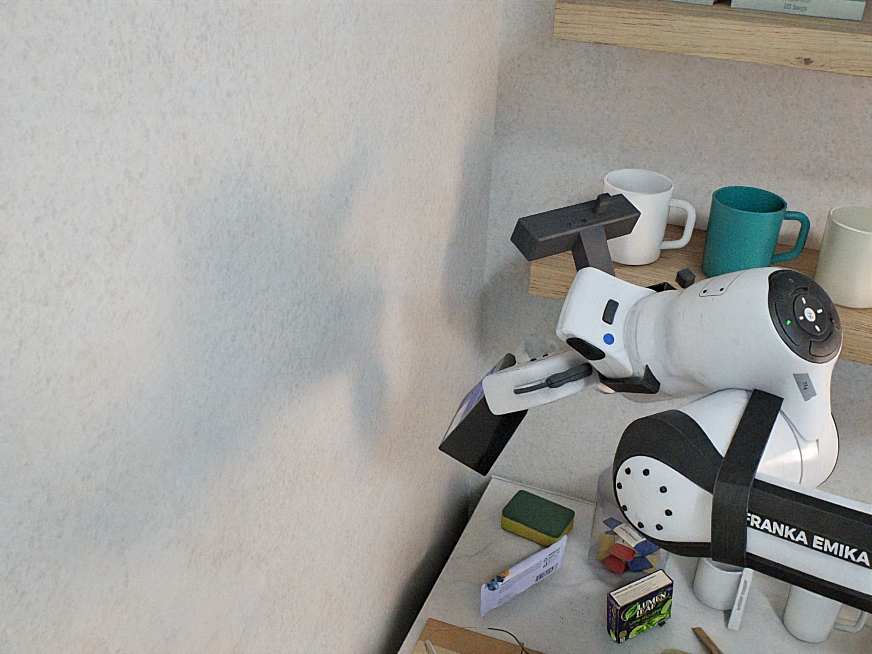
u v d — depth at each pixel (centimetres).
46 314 51.8
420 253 107.9
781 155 112.7
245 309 72.5
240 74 64.9
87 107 51.3
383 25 85.1
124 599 65.2
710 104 113.1
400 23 88.6
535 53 118.2
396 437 114.0
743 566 61.0
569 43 116.0
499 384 80.4
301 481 89.8
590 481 146.0
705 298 68.3
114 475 61.0
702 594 128.5
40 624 57.1
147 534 66.2
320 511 96.0
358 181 87.3
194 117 60.9
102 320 56.5
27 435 52.4
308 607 98.5
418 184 102.4
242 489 78.5
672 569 134.4
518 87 121.1
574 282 76.5
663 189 111.1
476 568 133.4
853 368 121.6
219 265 67.6
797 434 66.6
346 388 95.5
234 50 63.5
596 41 95.2
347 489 101.9
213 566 76.6
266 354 77.4
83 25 49.7
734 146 114.3
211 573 76.5
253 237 71.3
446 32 100.5
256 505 81.7
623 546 131.2
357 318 94.2
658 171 119.3
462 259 124.0
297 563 93.2
